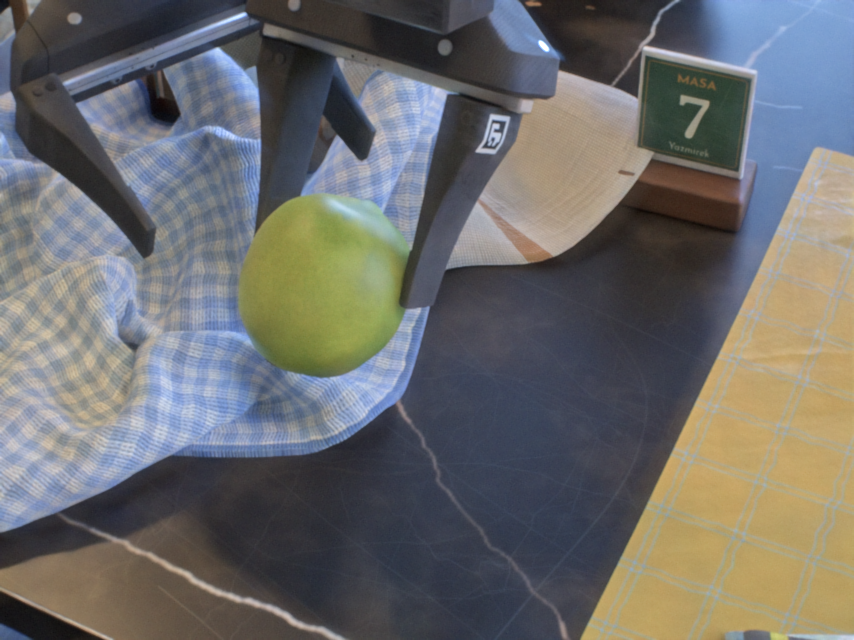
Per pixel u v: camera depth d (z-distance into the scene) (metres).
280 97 0.595
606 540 0.647
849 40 0.943
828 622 0.611
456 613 0.619
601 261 0.783
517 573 0.635
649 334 0.742
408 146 0.759
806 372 0.721
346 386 0.685
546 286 0.769
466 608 0.621
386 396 0.696
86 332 0.698
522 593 0.627
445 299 0.762
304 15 0.577
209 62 0.766
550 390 0.715
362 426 0.683
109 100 0.843
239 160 0.710
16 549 0.643
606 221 0.807
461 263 0.778
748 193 0.799
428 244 0.569
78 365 0.697
